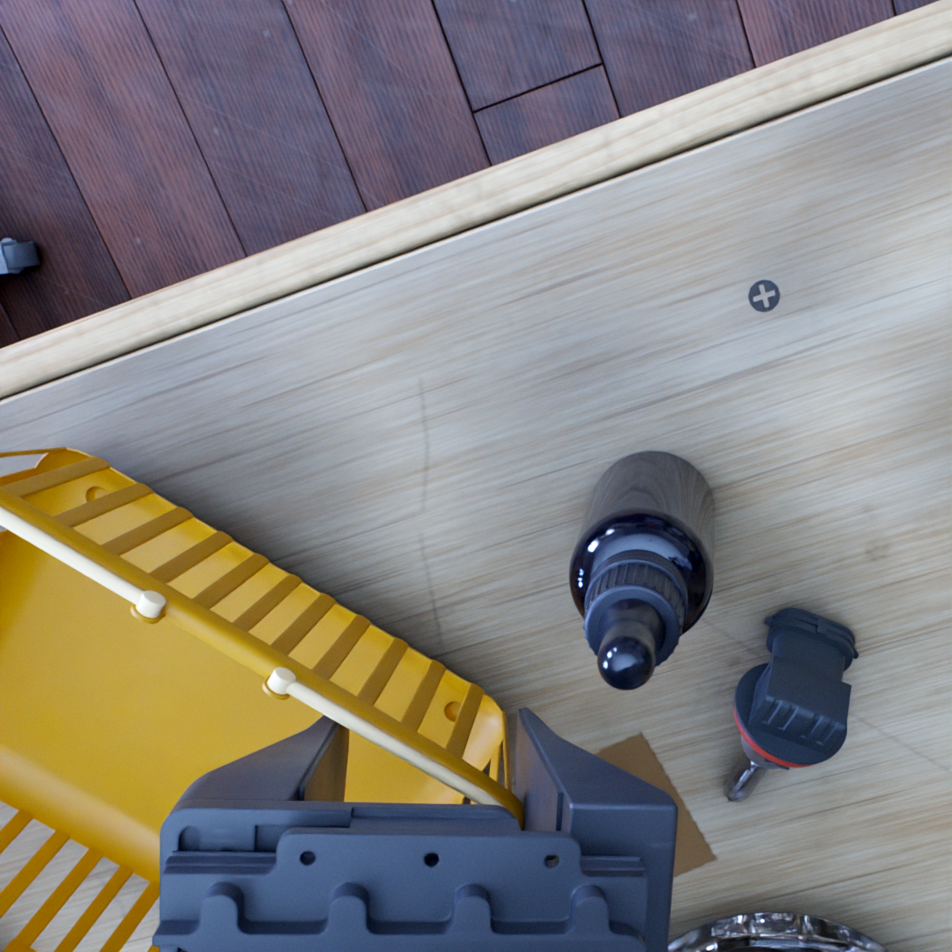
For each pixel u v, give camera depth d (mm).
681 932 381
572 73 1108
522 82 1113
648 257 304
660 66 1101
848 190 295
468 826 213
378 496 332
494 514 332
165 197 1169
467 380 318
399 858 203
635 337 311
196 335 317
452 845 205
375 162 1146
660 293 307
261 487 332
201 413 325
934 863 366
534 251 305
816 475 323
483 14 1093
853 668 343
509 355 315
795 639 326
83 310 1215
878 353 309
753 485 325
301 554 339
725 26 1086
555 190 299
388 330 314
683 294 307
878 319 306
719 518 329
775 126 290
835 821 363
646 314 309
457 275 308
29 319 1222
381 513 333
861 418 316
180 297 314
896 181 294
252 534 338
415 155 1142
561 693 351
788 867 370
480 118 1127
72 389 325
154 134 1148
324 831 202
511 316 311
